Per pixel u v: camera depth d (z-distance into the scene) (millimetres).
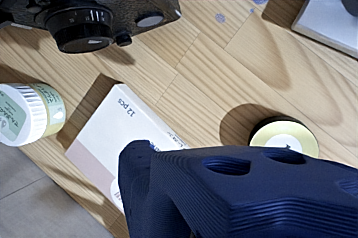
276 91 179
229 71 185
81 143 217
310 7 148
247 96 186
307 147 165
